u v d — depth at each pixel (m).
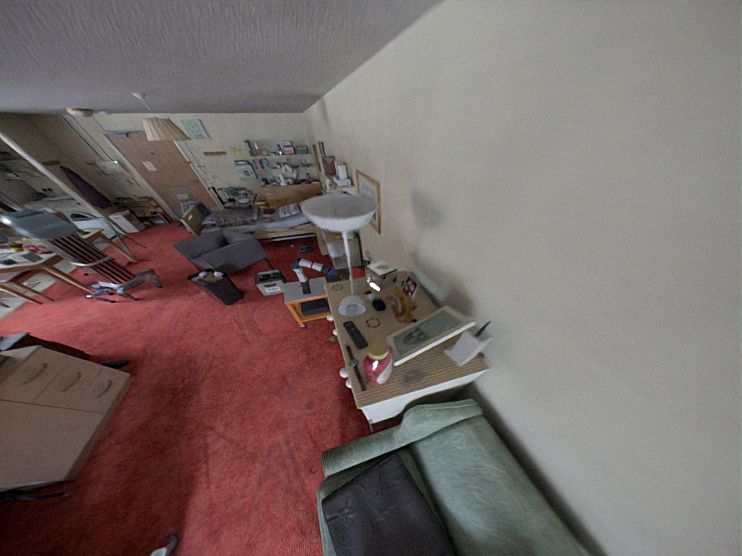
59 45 0.756
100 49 0.799
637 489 0.440
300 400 1.705
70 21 0.594
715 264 0.272
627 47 0.286
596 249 0.384
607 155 0.335
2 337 1.670
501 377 0.756
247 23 0.623
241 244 2.712
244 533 1.147
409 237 1.147
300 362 1.982
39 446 1.220
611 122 0.320
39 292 2.653
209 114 3.909
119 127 3.733
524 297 0.562
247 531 1.153
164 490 1.289
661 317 0.332
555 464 0.636
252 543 1.119
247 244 2.777
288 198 5.021
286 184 4.797
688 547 0.388
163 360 2.020
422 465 1.072
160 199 4.698
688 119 0.259
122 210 4.459
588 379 0.468
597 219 0.370
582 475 0.557
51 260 2.439
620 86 0.302
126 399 1.731
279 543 1.118
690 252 0.287
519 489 0.652
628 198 0.327
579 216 0.394
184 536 1.142
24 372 1.250
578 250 0.412
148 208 4.559
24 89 1.500
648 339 0.354
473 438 0.769
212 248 2.926
